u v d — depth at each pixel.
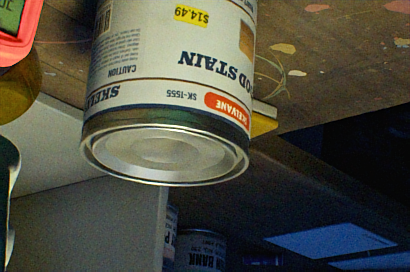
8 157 0.068
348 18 0.723
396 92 0.829
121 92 0.615
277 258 1.279
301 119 0.893
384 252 1.252
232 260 1.333
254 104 0.855
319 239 1.214
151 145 0.646
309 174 1.035
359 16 0.719
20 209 1.098
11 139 0.952
